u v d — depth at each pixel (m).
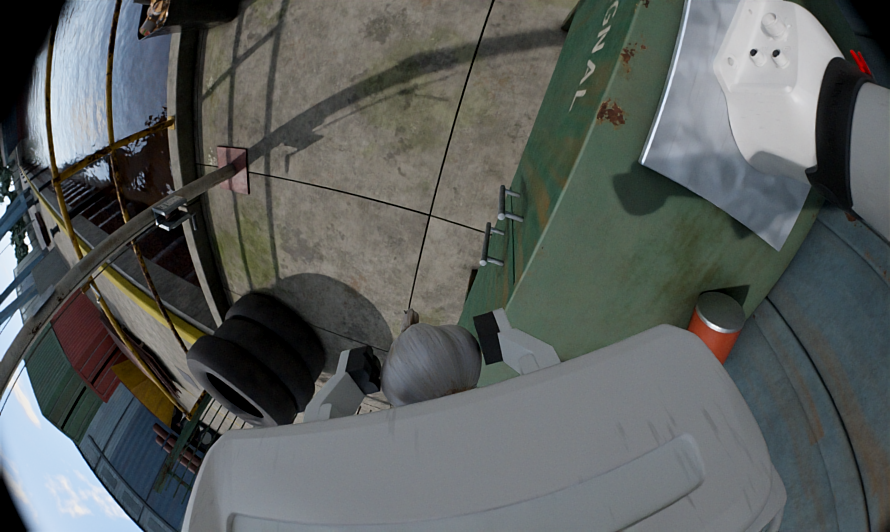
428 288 1.662
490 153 1.144
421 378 0.112
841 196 0.060
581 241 0.281
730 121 0.152
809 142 0.072
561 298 0.330
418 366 0.113
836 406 0.101
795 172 0.108
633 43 0.149
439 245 1.474
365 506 0.058
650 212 0.245
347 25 0.803
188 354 1.377
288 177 1.312
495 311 0.126
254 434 0.083
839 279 0.130
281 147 1.201
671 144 0.189
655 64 0.155
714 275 0.269
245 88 0.972
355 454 0.072
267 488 0.064
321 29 0.806
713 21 0.096
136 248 0.982
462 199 1.300
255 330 1.680
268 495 0.062
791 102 0.070
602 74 0.220
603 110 0.196
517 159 1.143
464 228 1.393
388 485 0.063
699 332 0.268
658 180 0.223
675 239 0.255
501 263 0.509
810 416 0.137
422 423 0.077
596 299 0.323
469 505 0.055
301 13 0.736
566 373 0.080
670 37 0.132
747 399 0.260
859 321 0.090
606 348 0.083
